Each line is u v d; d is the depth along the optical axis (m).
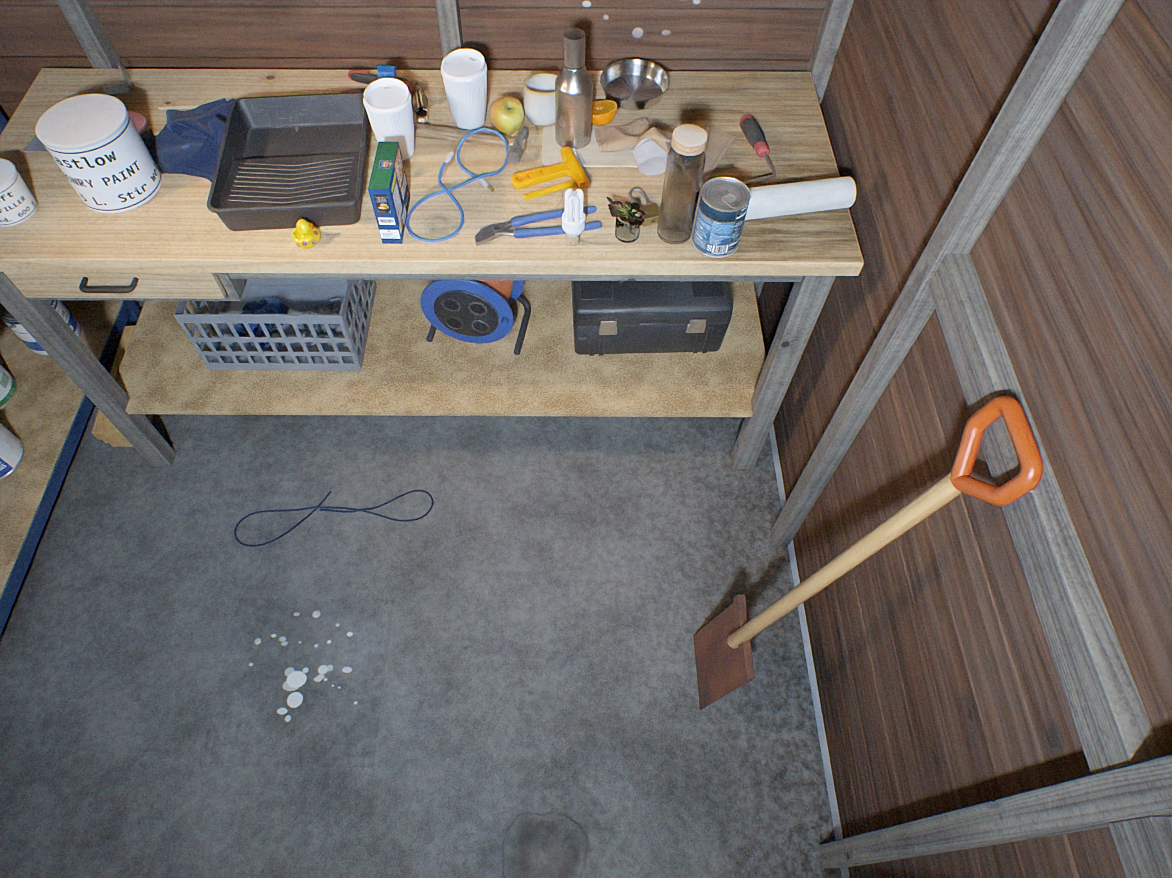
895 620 1.385
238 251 1.426
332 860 1.645
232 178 1.477
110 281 1.524
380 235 1.419
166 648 1.888
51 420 2.105
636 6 1.656
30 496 1.980
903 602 1.353
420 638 1.903
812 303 1.573
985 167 1.015
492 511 2.090
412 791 1.717
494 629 1.915
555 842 1.664
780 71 1.782
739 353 2.034
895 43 1.398
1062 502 0.915
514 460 2.176
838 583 1.674
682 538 2.048
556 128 1.560
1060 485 0.926
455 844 1.662
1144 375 0.793
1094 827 0.843
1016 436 0.928
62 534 2.051
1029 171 0.991
